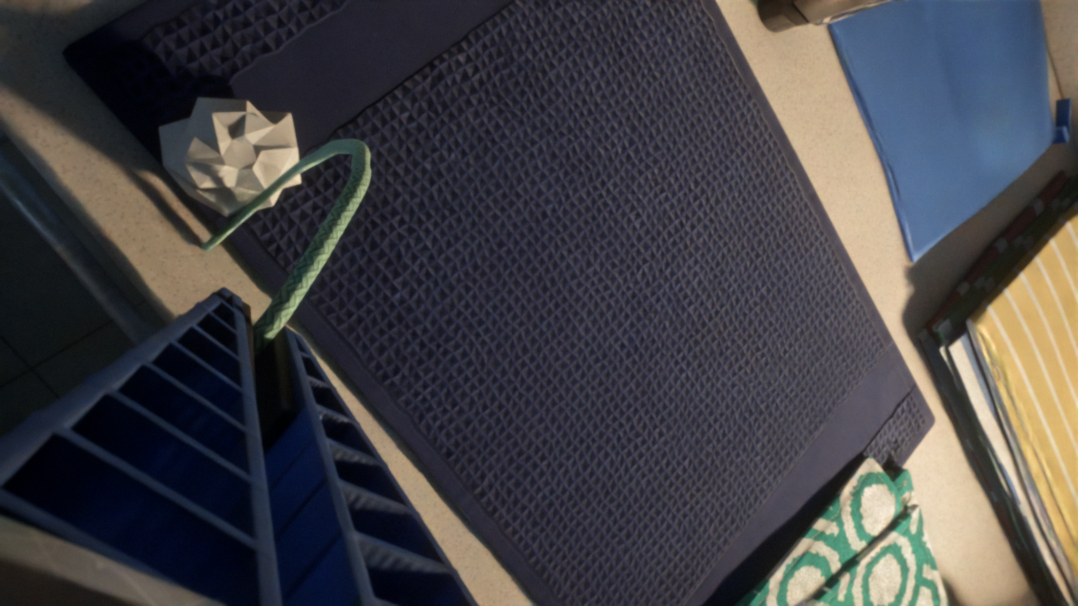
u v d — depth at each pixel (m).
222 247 0.303
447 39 0.341
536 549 0.379
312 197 0.315
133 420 0.059
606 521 0.399
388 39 0.328
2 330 1.016
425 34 0.336
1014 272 0.519
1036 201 0.567
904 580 0.499
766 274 0.445
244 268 0.308
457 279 0.350
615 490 0.401
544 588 0.383
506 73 0.356
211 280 0.302
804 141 0.458
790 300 0.456
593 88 0.380
